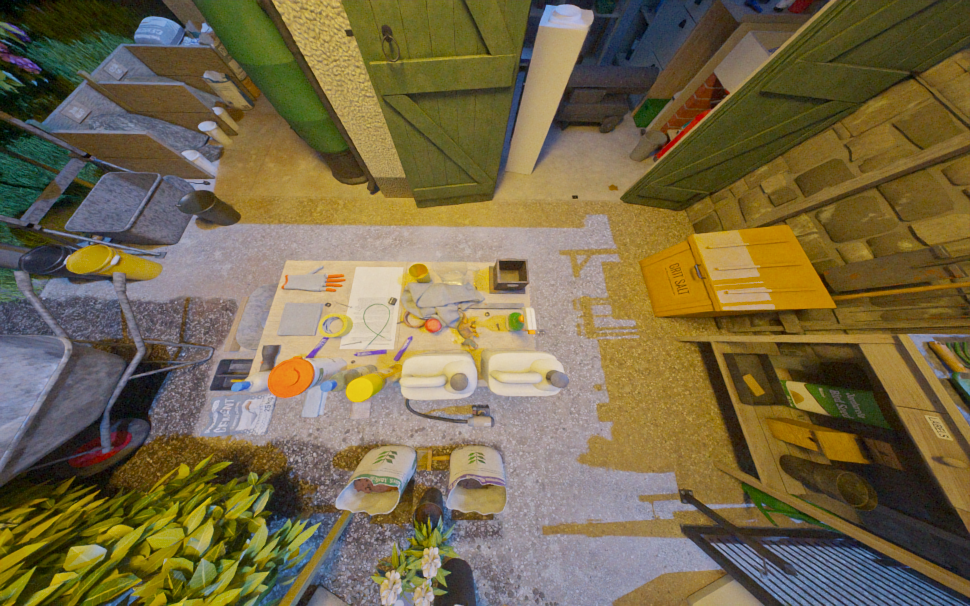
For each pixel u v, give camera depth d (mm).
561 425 1352
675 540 1175
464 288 686
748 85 1075
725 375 1244
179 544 700
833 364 1140
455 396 439
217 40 1996
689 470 1282
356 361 671
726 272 1203
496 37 858
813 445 1008
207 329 1522
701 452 1313
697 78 1678
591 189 1998
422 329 707
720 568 1139
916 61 887
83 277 1534
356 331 701
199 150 2001
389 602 740
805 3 1314
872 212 1034
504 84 1023
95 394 1009
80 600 543
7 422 995
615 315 1596
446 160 1428
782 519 1211
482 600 1087
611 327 1565
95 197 1561
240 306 1511
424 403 1383
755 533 1126
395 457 1161
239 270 1678
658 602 1094
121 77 1903
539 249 1776
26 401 1034
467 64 928
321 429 1328
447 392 439
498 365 459
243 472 1251
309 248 1751
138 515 743
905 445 958
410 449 1263
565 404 1392
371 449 1296
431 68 925
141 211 1528
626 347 1519
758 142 1265
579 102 2005
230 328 1527
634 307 1618
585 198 1961
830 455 948
